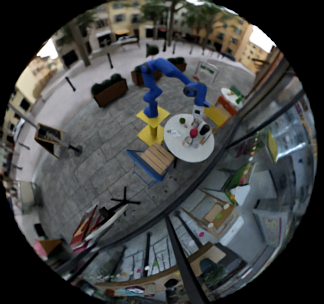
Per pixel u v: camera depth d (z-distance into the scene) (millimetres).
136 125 1779
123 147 1626
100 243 980
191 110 1977
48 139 987
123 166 1521
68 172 1392
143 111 1163
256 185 1442
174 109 1953
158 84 2270
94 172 1451
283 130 709
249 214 1204
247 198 1351
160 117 1150
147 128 1751
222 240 560
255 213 1064
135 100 2012
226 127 1900
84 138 1656
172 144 878
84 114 1877
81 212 1164
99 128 1740
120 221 1211
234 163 1142
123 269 755
